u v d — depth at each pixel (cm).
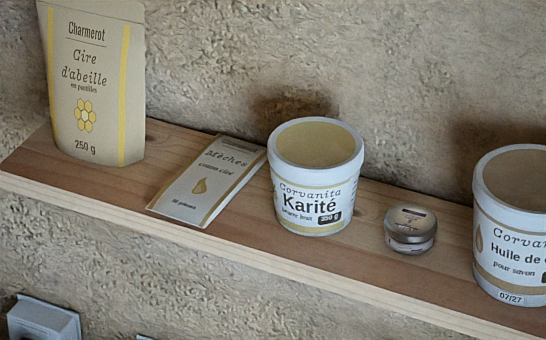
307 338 158.1
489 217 120.2
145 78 147.8
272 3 135.7
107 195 137.5
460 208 135.9
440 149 135.9
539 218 117.2
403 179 138.8
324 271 127.9
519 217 117.6
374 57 134.5
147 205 135.3
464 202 136.8
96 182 139.4
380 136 138.1
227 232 132.6
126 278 166.6
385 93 136.0
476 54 129.2
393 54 133.3
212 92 144.6
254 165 140.2
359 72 136.3
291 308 156.9
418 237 128.2
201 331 163.4
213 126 146.6
